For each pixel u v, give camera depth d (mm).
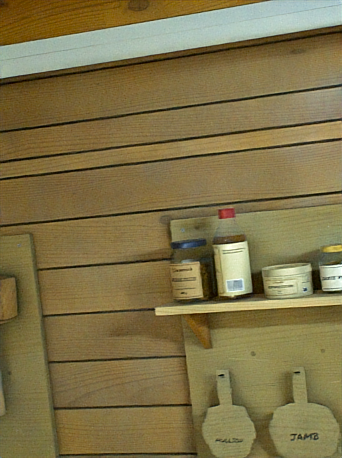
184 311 2824
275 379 2890
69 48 2153
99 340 3092
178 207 2974
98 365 3100
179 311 2829
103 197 3051
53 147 3094
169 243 2990
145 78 2975
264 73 2853
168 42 2084
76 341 3119
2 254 3160
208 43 2069
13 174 3148
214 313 2937
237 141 2895
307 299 2702
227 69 2889
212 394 2959
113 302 3067
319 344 2839
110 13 2112
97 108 3035
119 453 3102
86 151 3065
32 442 3175
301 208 2826
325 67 2794
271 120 2857
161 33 2081
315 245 2820
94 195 3060
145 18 2086
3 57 2208
